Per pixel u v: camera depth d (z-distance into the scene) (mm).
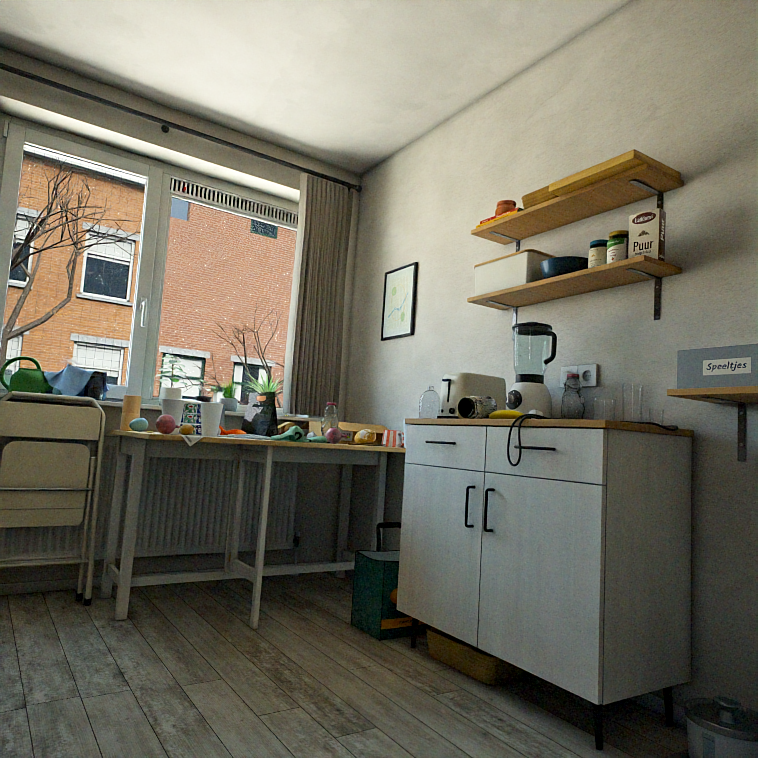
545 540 1748
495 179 2743
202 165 3311
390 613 2361
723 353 1598
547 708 1833
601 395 2152
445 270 2977
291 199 3697
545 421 1785
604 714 1822
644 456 1717
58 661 1965
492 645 1877
